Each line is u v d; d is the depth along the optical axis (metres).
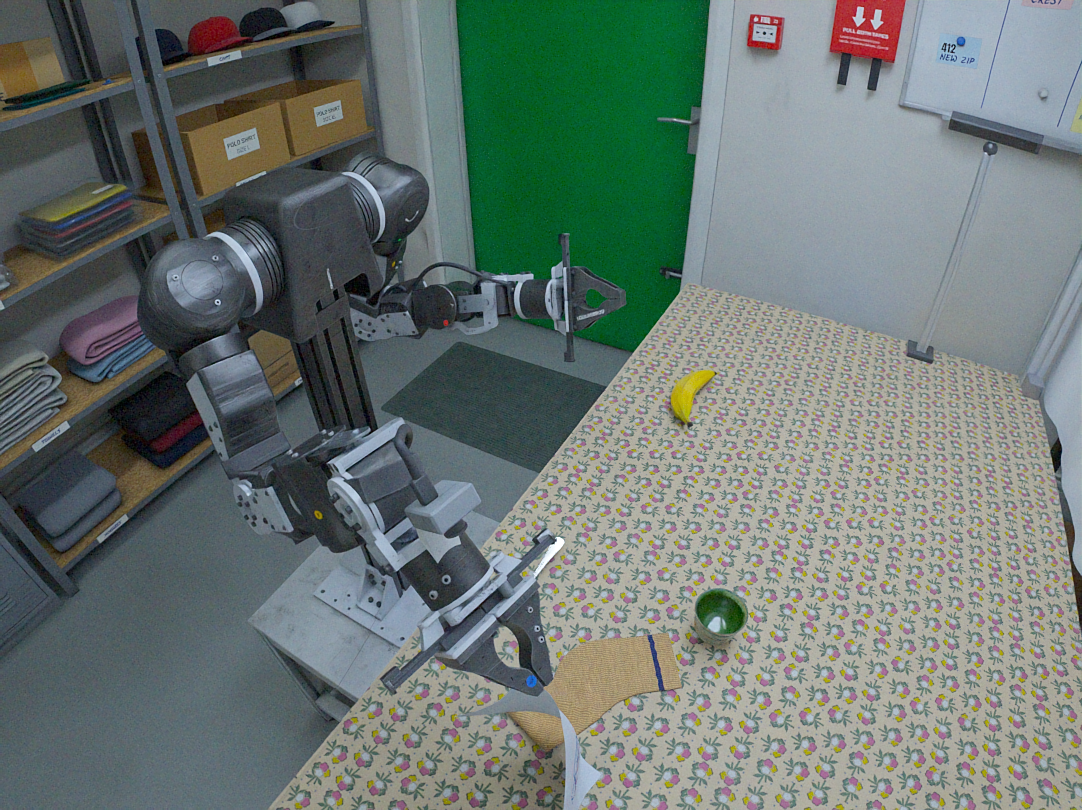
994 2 1.069
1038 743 0.524
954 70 1.201
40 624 1.418
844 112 1.415
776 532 0.810
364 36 1.944
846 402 1.038
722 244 1.817
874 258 1.592
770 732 0.583
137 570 1.609
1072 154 1.155
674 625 0.701
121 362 1.574
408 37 1.908
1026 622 0.650
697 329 1.243
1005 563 0.730
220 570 1.629
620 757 0.573
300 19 1.865
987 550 0.752
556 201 2.266
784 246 1.717
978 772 0.511
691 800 0.531
